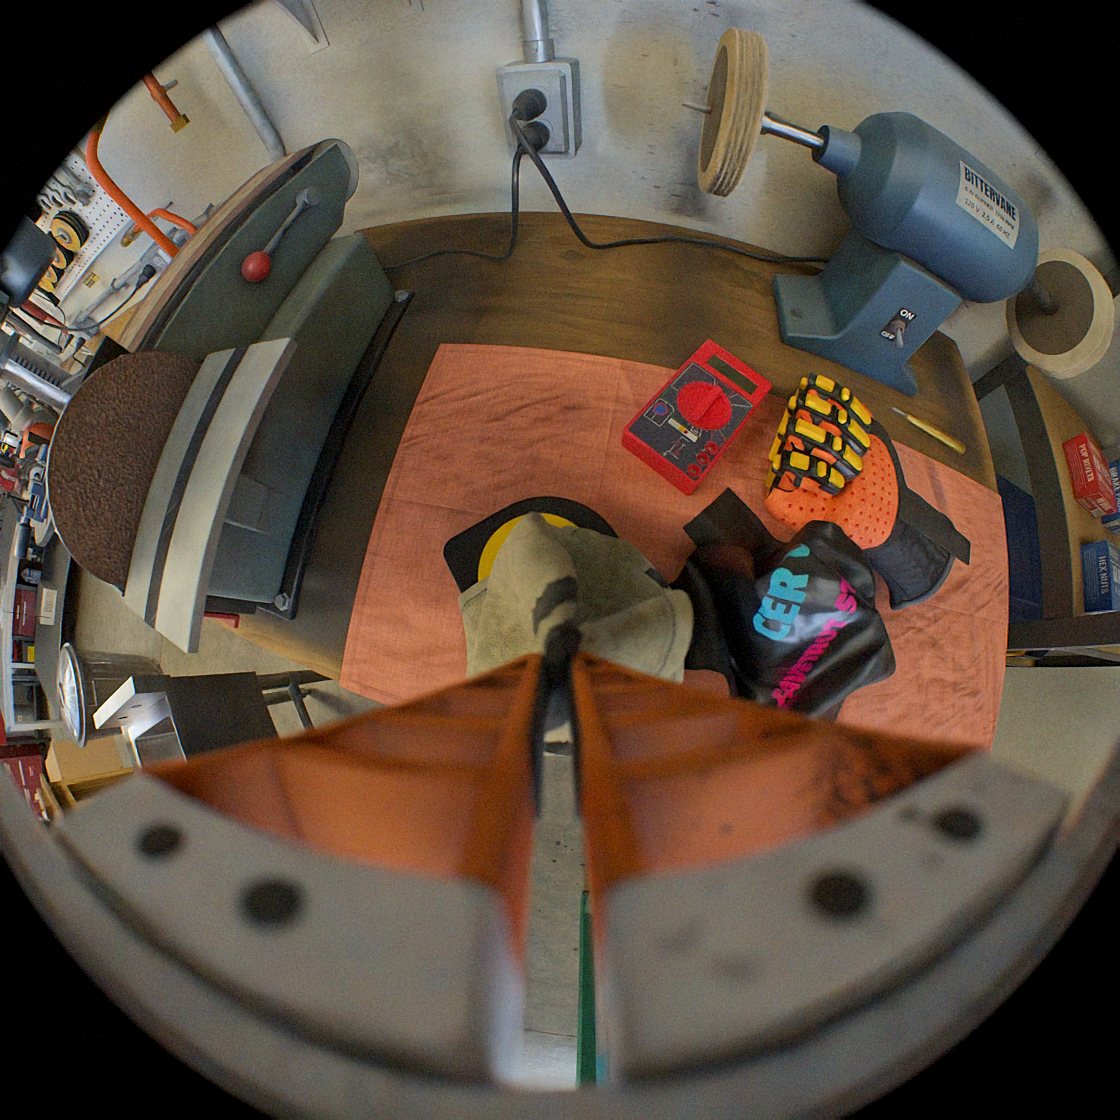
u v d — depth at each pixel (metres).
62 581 1.142
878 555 0.222
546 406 0.301
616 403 0.298
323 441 0.297
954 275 0.134
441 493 0.292
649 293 0.323
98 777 0.543
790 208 0.267
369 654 0.271
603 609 0.213
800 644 0.189
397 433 0.307
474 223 0.368
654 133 0.229
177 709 0.426
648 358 0.308
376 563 0.284
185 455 0.139
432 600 0.276
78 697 0.629
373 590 0.280
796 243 0.312
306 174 0.170
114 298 0.375
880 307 0.208
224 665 1.192
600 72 0.164
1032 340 0.135
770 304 0.318
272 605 0.276
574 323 0.320
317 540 0.293
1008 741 0.505
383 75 0.153
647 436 0.266
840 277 0.245
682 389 0.270
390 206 0.359
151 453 0.136
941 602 0.245
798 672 0.212
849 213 0.160
